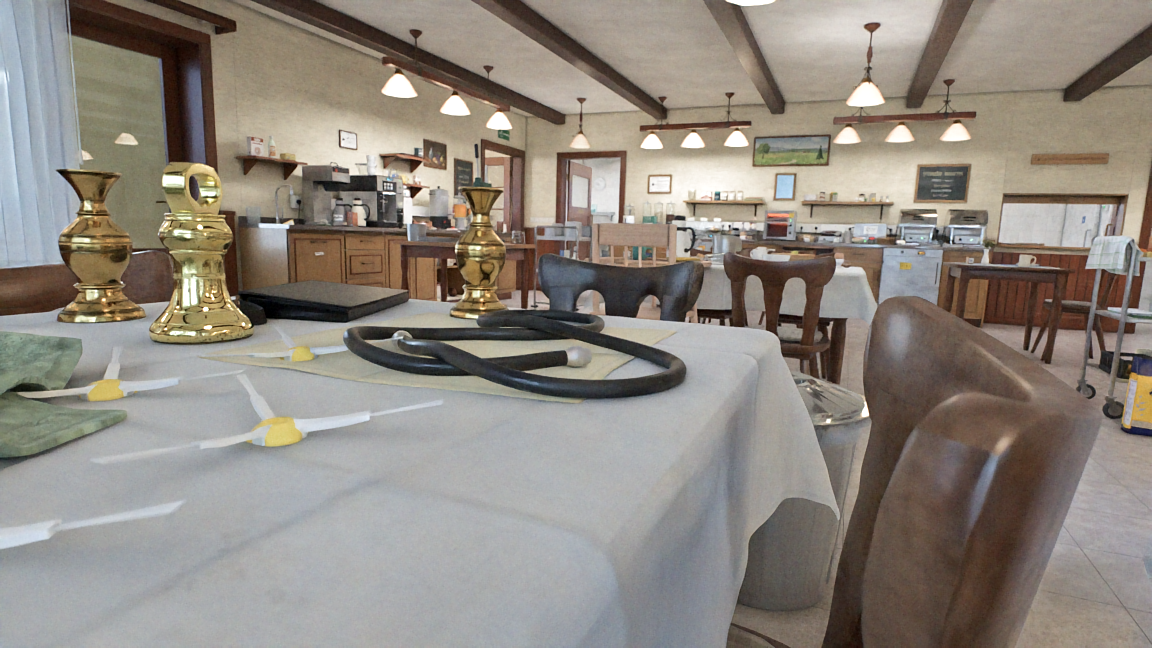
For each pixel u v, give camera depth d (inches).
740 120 314.52
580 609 8.02
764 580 54.80
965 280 188.75
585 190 537.37
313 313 29.68
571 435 13.74
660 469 12.26
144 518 9.17
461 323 30.09
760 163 312.82
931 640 6.62
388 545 8.64
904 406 19.43
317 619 6.94
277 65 206.71
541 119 359.54
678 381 18.43
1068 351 207.55
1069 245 388.51
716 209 325.52
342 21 198.14
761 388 25.63
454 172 302.96
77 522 7.98
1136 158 252.36
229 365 19.50
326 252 203.17
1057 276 179.04
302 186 216.12
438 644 6.60
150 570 7.78
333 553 8.37
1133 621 55.16
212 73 186.18
